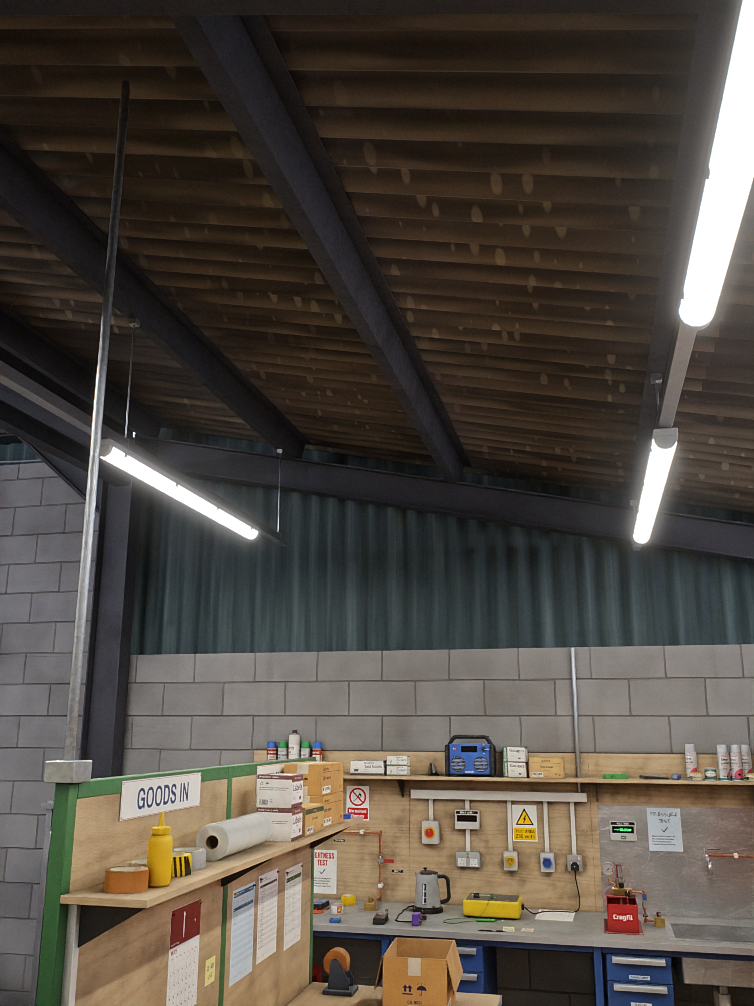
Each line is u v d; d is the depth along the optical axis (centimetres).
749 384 389.7
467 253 325.5
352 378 487.4
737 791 521.2
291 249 357.9
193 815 276.3
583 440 508.2
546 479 610.8
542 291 345.3
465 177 281.4
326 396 534.8
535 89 234.2
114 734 608.0
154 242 376.0
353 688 591.6
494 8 156.7
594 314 354.1
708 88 193.3
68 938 207.2
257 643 639.0
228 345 476.5
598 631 589.2
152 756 613.0
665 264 268.1
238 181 307.4
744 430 443.4
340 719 588.6
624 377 406.6
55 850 208.9
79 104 287.7
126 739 620.4
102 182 334.4
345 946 553.5
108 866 227.1
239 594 651.0
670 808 527.1
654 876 520.5
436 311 385.0
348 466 615.8
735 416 420.8
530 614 602.2
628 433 486.2
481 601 609.3
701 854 517.5
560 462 566.0
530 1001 522.0
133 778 241.4
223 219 338.4
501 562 612.5
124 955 232.3
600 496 606.9
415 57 229.7
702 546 553.2
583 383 425.0
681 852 520.2
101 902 203.3
